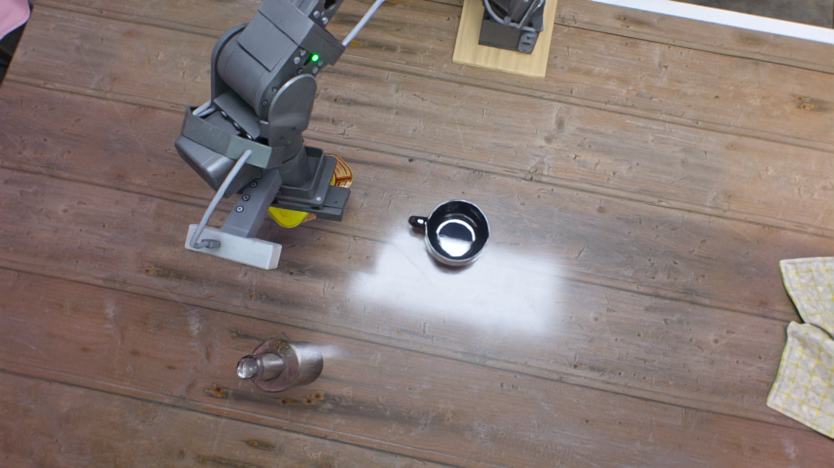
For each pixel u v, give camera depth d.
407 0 0.948
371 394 0.802
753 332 0.827
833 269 0.845
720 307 0.835
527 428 0.793
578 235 0.858
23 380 0.802
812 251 0.856
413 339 0.820
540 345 0.820
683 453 0.788
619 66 0.924
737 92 0.915
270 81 0.434
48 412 0.792
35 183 0.869
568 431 0.793
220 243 0.517
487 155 0.886
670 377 0.811
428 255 0.849
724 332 0.826
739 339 0.824
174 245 0.849
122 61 0.917
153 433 0.787
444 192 0.872
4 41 1.919
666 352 0.819
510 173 0.880
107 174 0.873
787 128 0.901
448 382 0.807
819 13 1.974
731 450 0.789
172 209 0.861
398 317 0.827
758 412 0.801
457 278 0.841
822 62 0.929
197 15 0.938
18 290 0.831
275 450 0.784
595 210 0.867
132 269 0.840
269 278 0.838
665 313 0.832
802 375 0.809
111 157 0.880
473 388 0.805
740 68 0.925
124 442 0.784
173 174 0.874
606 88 0.914
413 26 0.937
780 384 0.804
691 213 0.867
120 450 0.782
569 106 0.907
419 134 0.893
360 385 0.805
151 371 0.806
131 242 0.849
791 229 0.863
